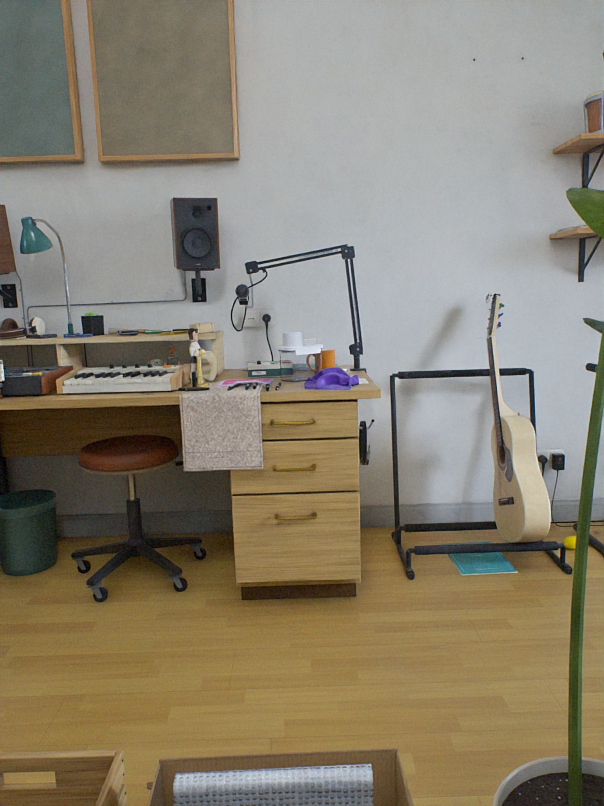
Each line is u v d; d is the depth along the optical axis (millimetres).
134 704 1631
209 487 2787
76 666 1809
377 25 2475
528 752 1421
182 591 2246
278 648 1870
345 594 2172
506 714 1549
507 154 2561
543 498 2216
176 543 2451
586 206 883
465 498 2807
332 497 2048
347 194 2582
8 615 2118
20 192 2567
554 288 2655
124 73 2432
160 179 2564
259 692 1665
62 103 2451
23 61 2422
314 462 2027
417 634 1923
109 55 2422
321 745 1463
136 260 2618
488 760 1400
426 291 2651
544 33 2486
